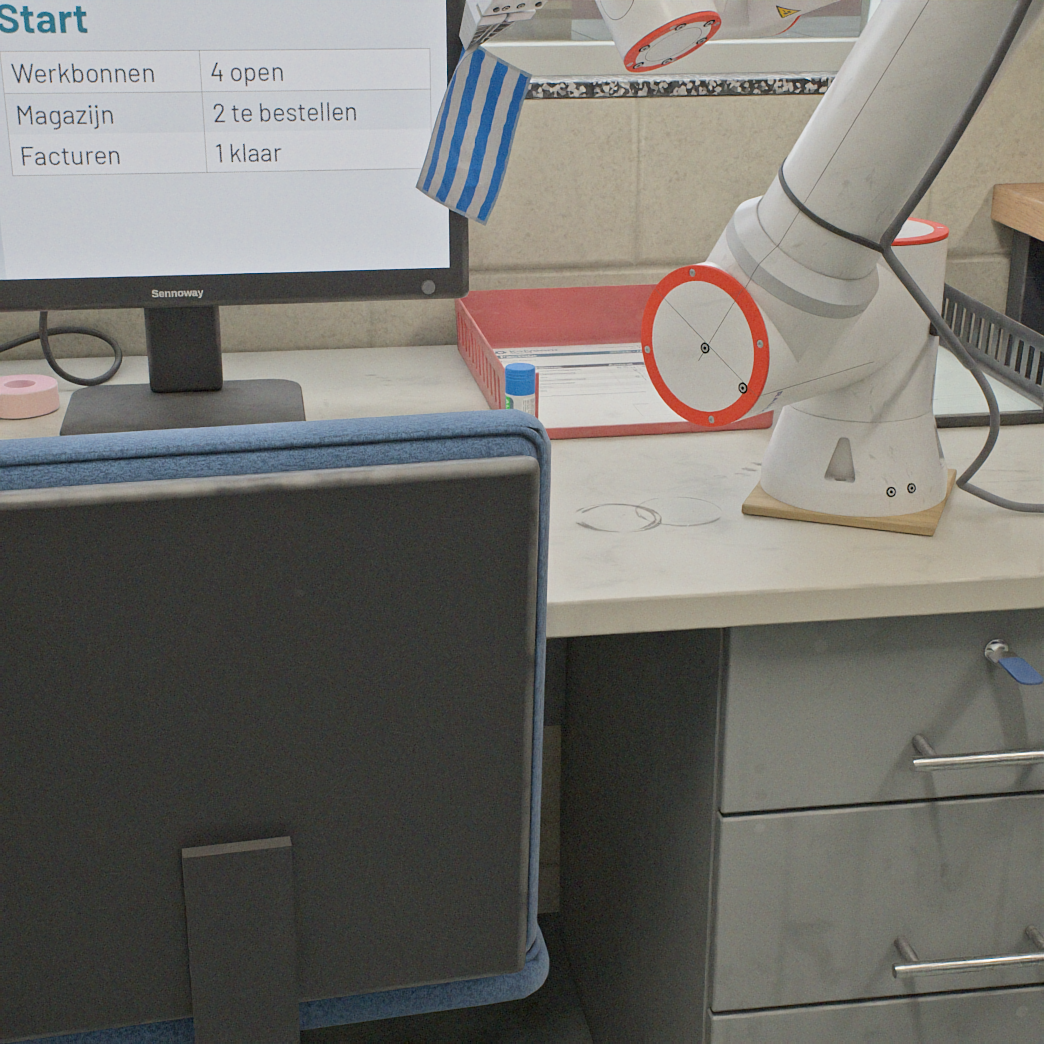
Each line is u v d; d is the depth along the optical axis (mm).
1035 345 1666
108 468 1028
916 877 1363
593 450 1526
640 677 1570
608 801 1754
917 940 1384
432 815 1152
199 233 1558
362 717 1108
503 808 1162
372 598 1073
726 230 1209
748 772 1306
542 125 1824
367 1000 1263
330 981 1191
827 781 1320
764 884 1343
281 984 1159
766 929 1358
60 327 1813
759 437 1564
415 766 1132
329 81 1531
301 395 1651
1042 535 1325
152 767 1089
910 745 1320
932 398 1357
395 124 1552
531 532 1079
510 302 1851
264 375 1762
